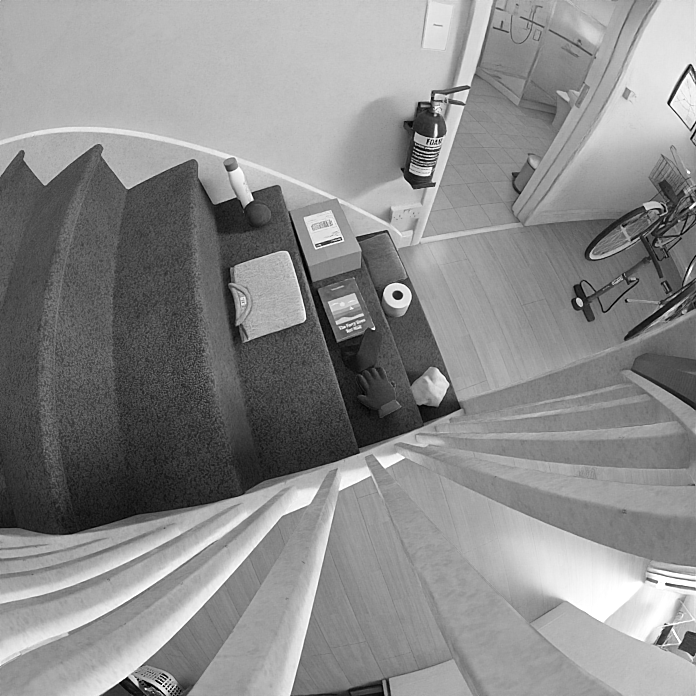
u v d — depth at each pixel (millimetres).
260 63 452
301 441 668
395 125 767
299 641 91
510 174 1706
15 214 303
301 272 776
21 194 304
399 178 1024
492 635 51
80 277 424
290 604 105
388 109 699
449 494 1213
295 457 659
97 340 460
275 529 1173
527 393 663
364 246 1237
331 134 753
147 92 389
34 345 288
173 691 693
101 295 493
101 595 109
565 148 983
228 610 1050
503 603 64
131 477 442
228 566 196
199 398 482
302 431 674
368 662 978
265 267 760
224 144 665
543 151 1823
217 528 329
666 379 163
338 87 590
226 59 404
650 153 818
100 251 499
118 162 523
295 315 717
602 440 162
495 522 1173
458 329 1403
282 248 795
